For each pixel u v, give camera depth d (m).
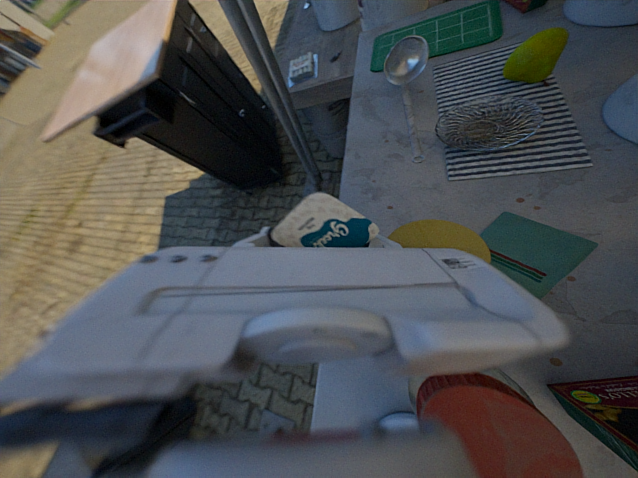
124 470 0.827
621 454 0.146
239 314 0.067
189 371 0.056
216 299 0.075
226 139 0.951
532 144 0.279
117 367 0.052
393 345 0.074
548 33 0.253
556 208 0.249
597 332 0.204
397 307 0.075
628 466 0.172
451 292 0.084
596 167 0.249
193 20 0.964
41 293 2.173
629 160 0.240
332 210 0.115
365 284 0.084
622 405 0.161
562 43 0.255
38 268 2.399
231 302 0.074
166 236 1.754
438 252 0.111
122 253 1.899
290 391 1.000
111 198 2.355
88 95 0.778
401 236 0.163
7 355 1.993
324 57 0.817
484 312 0.071
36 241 2.678
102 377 0.057
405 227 0.164
